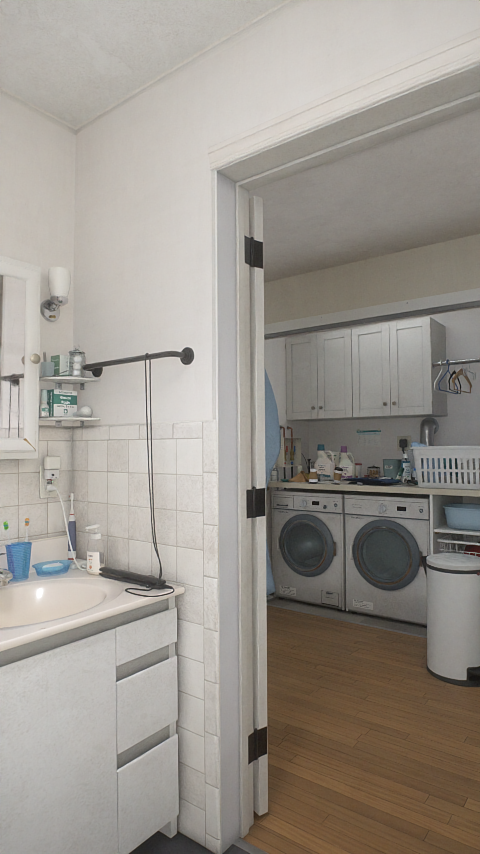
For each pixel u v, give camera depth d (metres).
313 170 2.348
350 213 2.792
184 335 1.634
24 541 1.797
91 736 1.333
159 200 1.717
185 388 1.626
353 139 1.400
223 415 1.567
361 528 3.666
